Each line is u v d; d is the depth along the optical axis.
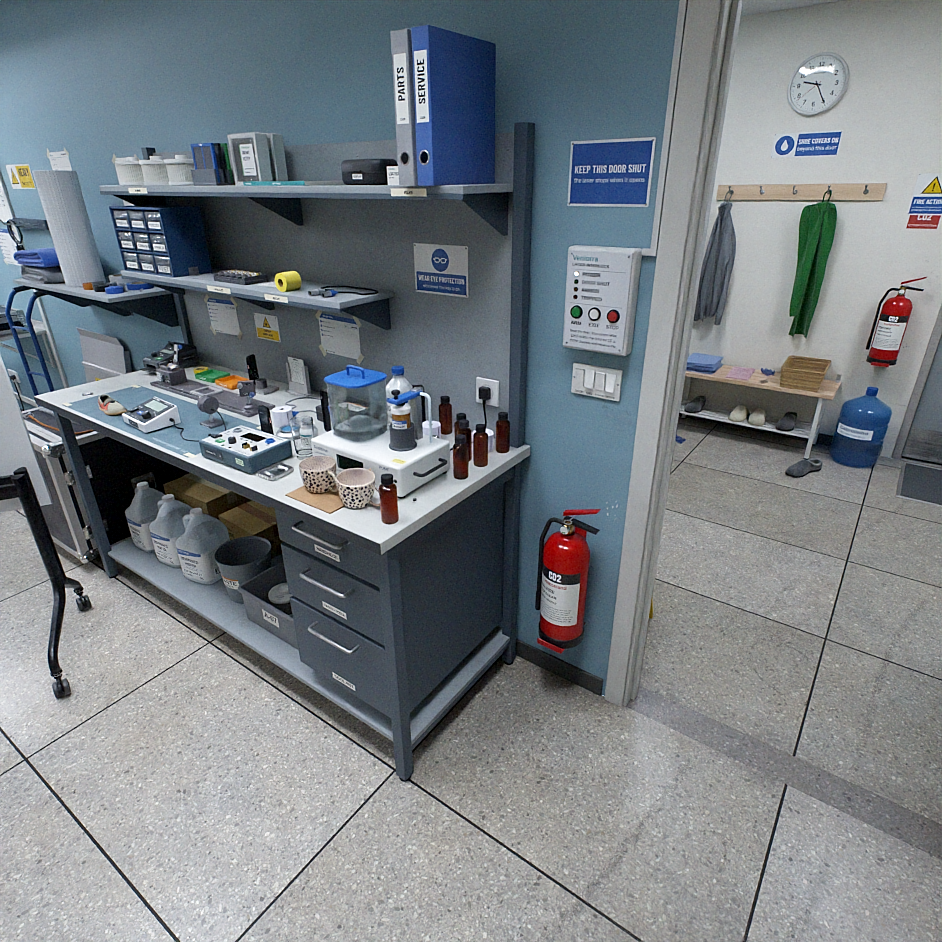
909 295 3.567
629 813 1.758
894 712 2.078
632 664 2.038
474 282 1.810
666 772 1.877
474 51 1.456
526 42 1.512
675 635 2.431
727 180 3.902
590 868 1.621
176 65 2.295
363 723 2.057
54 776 1.895
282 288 2.004
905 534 3.090
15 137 3.233
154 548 2.751
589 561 1.880
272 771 1.897
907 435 3.816
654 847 1.670
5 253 3.854
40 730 2.054
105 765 1.927
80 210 2.820
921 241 3.450
